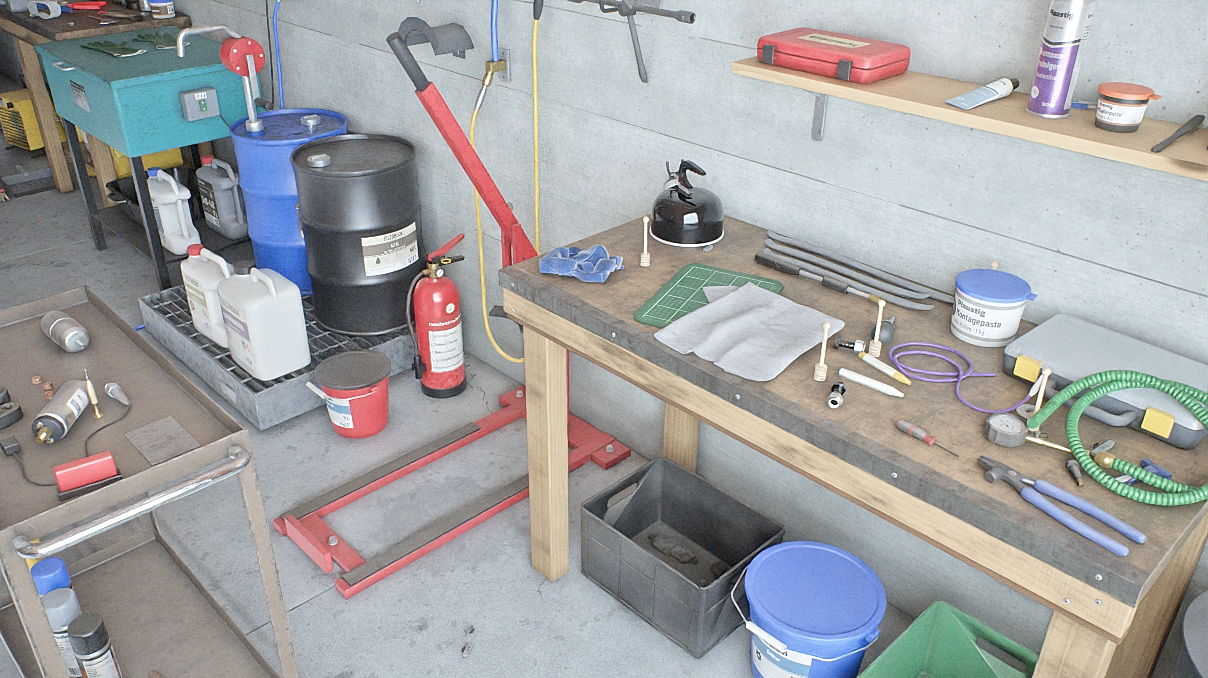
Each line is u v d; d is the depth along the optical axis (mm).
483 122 2892
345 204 2974
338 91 3466
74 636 1804
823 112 2007
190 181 4252
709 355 1704
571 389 3027
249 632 2253
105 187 4213
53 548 1318
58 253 4147
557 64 2566
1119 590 1229
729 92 2177
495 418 2993
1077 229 1712
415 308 3024
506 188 2920
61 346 1814
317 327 3321
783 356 1674
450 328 3040
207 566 2446
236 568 2440
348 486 2679
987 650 2174
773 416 1576
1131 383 1503
